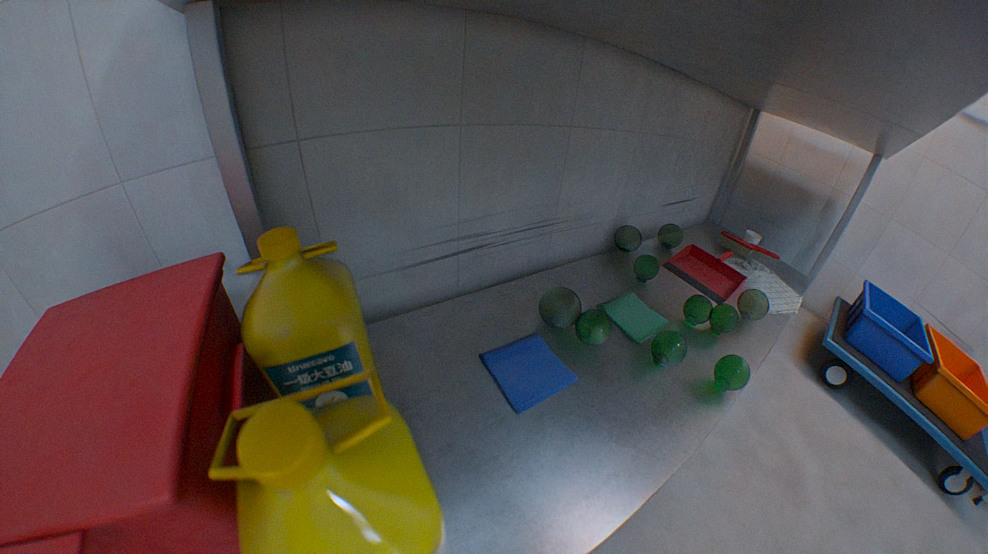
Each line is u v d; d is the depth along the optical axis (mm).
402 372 569
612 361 629
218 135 305
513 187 704
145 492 120
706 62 495
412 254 665
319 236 528
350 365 374
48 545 66
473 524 369
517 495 406
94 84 198
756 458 622
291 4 297
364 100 437
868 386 794
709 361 640
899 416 663
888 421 655
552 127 658
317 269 346
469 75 499
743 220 1415
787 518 486
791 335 1031
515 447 469
